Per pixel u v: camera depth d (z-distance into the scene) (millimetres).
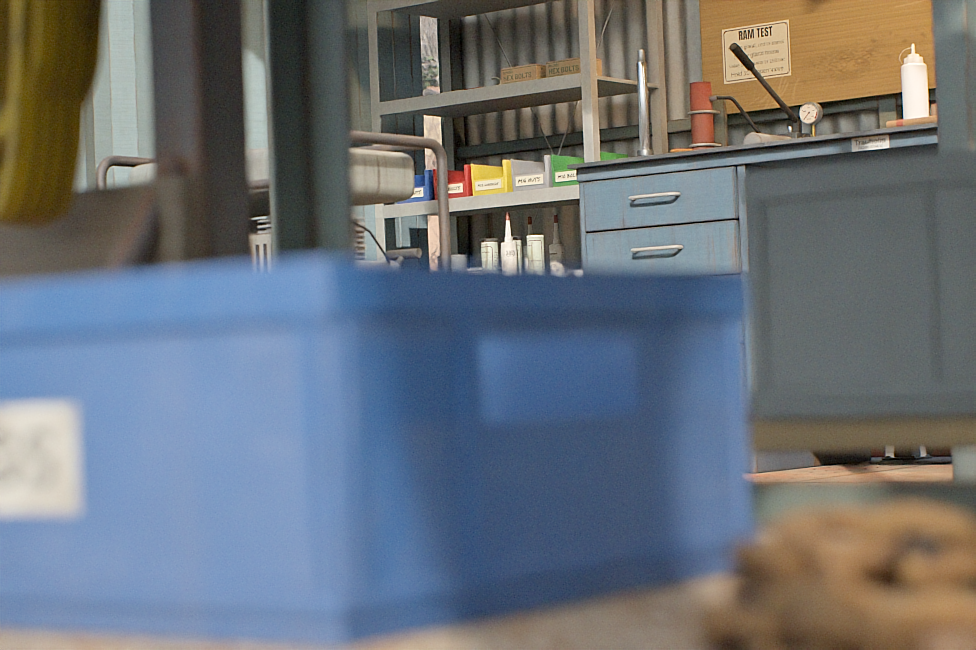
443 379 813
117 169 6377
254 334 782
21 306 853
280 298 770
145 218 1454
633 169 6115
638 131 6928
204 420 797
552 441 869
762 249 1450
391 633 781
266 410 778
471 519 820
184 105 1482
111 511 827
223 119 1491
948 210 1366
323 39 1449
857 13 6381
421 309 799
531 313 856
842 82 6415
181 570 805
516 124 7310
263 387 779
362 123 7249
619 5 7041
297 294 765
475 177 6875
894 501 1183
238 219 1498
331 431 760
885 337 1395
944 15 3402
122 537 823
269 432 778
